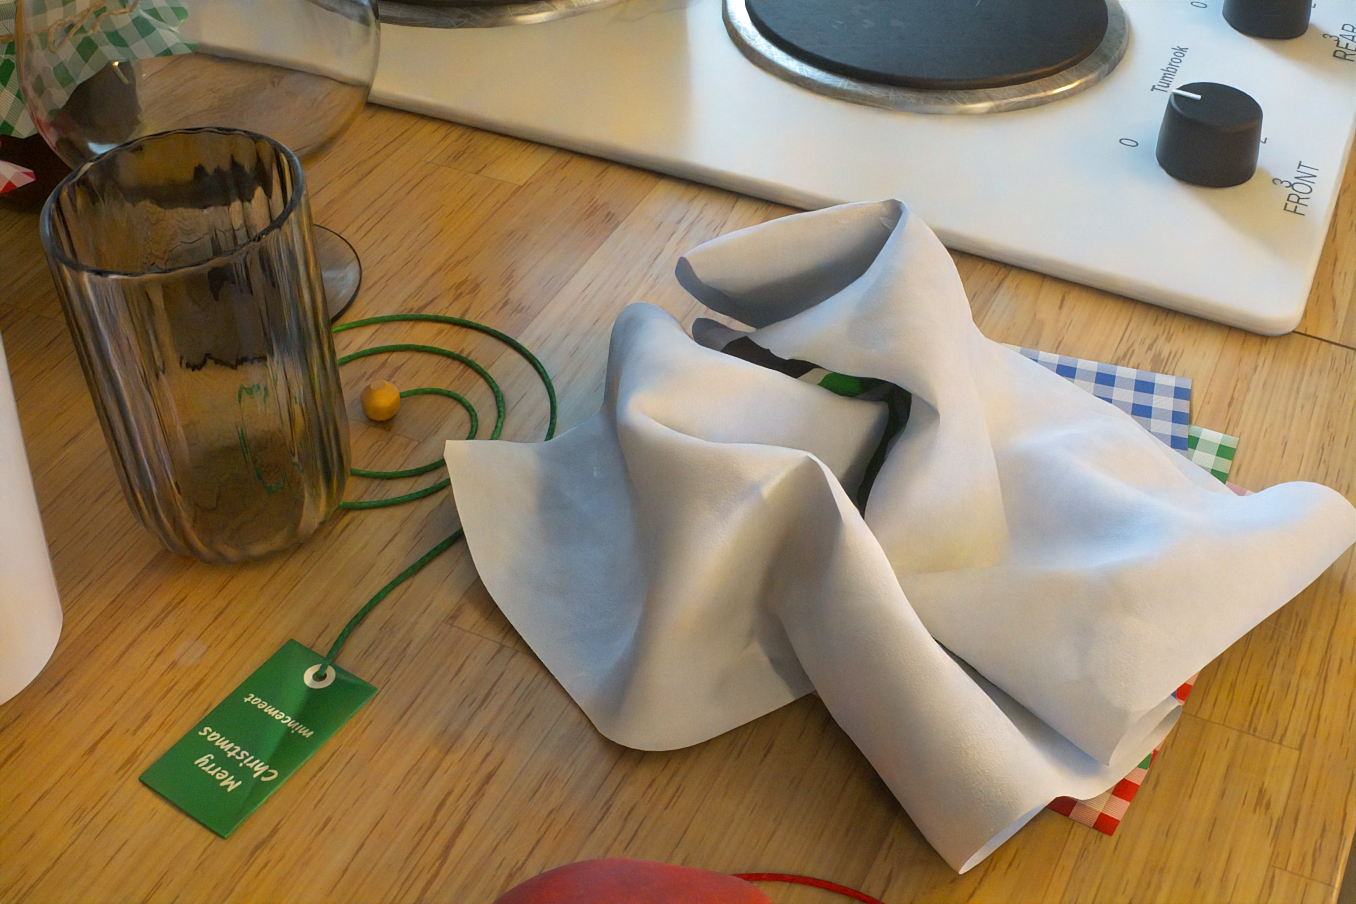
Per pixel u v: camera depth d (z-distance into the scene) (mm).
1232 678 407
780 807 381
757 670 404
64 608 429
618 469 460
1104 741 365
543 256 543
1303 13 632
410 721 401
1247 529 400
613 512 450
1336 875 362
